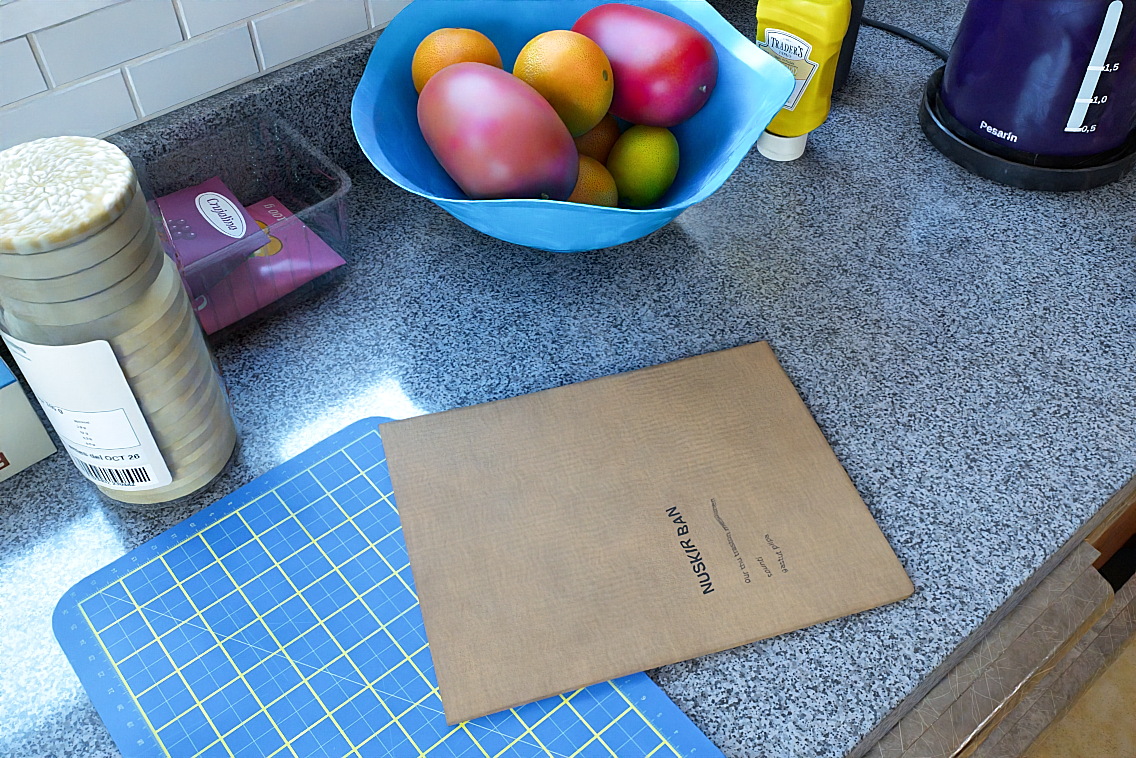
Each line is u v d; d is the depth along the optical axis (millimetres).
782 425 691
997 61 830
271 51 806
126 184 527
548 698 564
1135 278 793
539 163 675
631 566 617
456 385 724
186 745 548
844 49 928
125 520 649
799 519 640
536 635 585
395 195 870
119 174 532
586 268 806
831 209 853
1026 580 617
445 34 783
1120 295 781
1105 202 856
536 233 718
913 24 1054
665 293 786
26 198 519
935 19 1061
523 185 677
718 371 725
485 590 605
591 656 576
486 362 739
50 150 548
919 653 583
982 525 641
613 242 737
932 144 909
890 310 771
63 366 552
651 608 598
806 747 547
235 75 798
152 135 759
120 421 587
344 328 763
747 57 807
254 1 773
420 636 590
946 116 901
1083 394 714
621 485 659
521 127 672
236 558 626
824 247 820
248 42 789
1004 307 773
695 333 757
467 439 683
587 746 546
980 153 867
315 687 569
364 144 706
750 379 720
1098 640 1048
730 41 818
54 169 536
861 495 657
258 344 752
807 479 661
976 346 746
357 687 569
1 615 604
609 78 765
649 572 615
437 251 821
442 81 705
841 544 628
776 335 755
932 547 631
